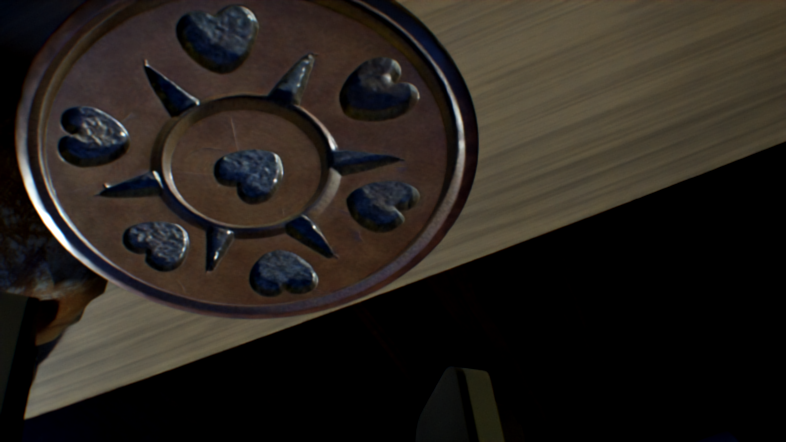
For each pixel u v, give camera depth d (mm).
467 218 339
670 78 300
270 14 179
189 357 384
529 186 330
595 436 2075
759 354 1214
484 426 155
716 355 1263
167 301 236
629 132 316
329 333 1727
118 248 220
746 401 1250
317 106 196
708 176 1446
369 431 1975
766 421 1298
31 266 261
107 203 210
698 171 331
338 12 180
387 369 1821
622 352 1850
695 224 1414
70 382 391
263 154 205
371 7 180
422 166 210
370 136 203
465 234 345
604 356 1854
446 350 1792
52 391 395
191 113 196
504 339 1783
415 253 231
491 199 333
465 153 209
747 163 1403
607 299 1725
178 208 214
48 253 263
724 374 1237
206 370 1781
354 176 210
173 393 1827
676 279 1384
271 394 1852
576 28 284
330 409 1904
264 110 196
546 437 2056
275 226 221
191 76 187
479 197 332
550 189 332
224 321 369
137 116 193
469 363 1829
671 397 1991
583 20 282
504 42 286
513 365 1847
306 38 183
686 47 291
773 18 285
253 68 187
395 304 1683
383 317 1706
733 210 1376
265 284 236
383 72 194
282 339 1729
